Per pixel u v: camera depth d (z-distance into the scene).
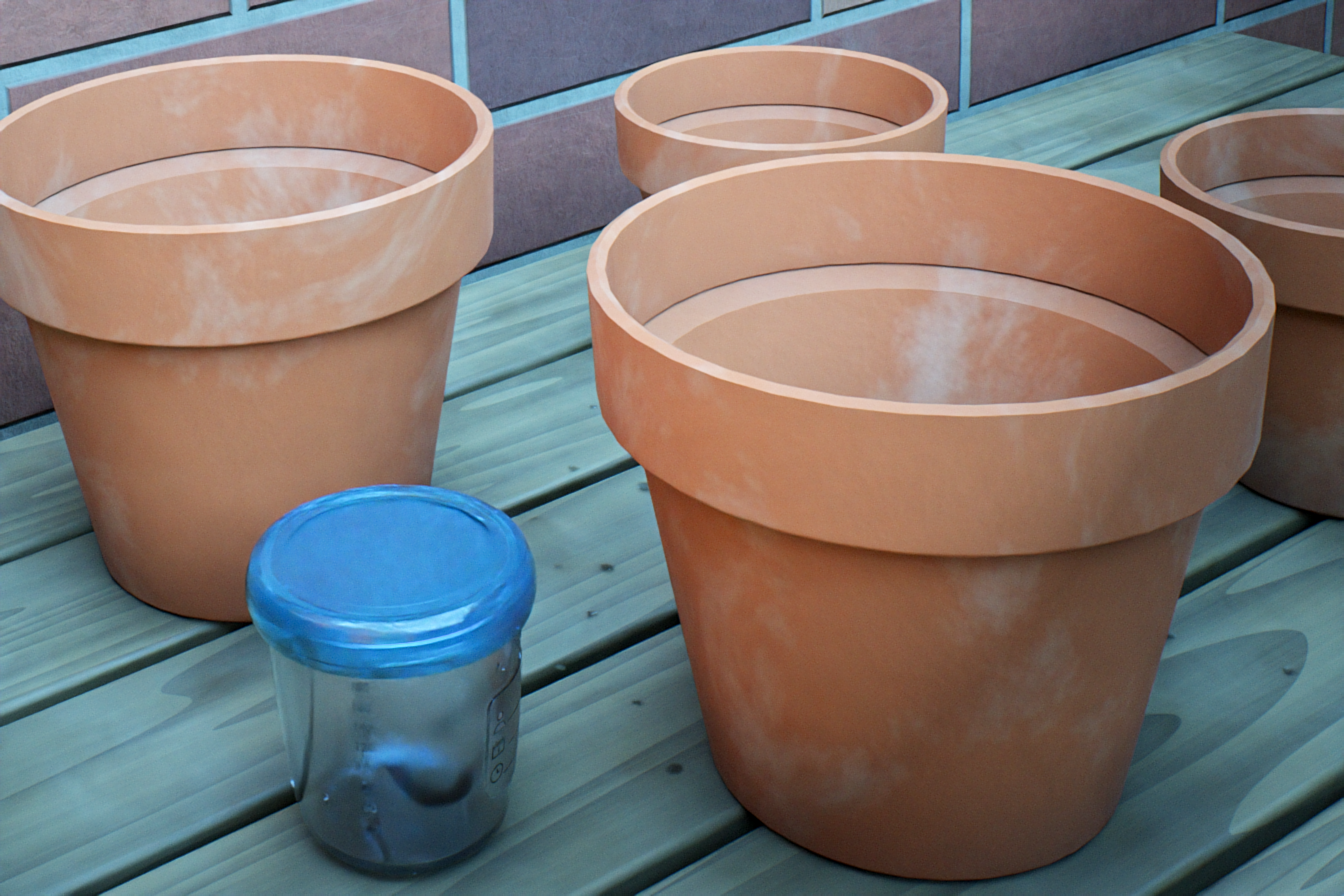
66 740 0.637
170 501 0.673
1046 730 0.528
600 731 0.623
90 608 0.707
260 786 0.609
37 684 0.666
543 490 0.764
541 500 0.763
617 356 0.544
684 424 0.521
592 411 0.818
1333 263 0.663
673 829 0.578
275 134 0.786
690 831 0.578
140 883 0.572
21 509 0.775
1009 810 0.538
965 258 0.639
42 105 0.747
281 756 0.622
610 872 0.564
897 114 0.852
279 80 0.781
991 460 0.483
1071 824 0.549
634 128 0.807
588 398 0.829
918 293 0.638
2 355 0.857
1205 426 0.496
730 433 0.509
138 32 0.862
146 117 0.778
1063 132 1.078
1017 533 0.489
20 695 0.661
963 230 0.637
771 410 0.499
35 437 0.830
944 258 0.641
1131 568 0.514
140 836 0.591
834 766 0.544
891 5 1.106
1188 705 0.616
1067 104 1.118
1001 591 0.505
